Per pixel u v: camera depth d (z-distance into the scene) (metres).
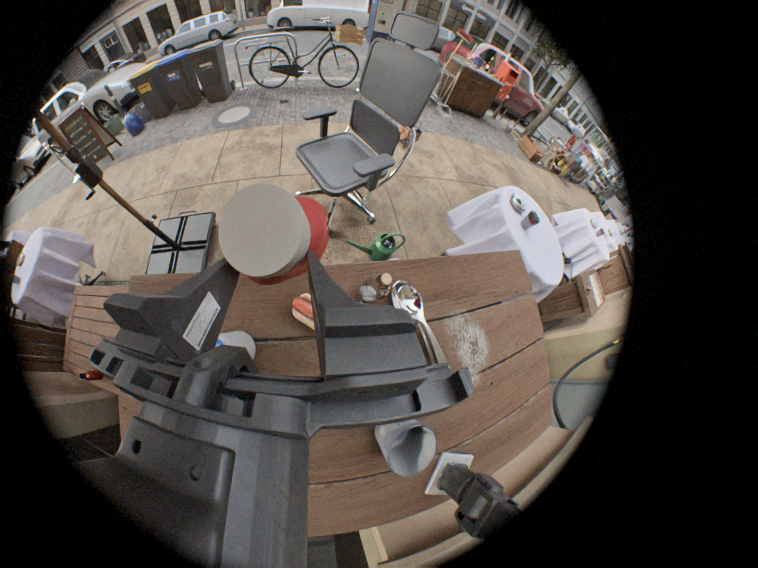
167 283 0.327
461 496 0.132
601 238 0.740
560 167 2.400
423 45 0.528
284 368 0.282
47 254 0.572
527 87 2.321
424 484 0.192
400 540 0.138
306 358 0.290
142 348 0.053
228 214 0.098
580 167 2.099
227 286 0.108
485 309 0.324
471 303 0.329
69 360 0.466
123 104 2.484
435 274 0.353
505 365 0.273
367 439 0.236
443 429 0.235
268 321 0.311
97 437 0.440
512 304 0.327
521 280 0.351
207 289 0.089
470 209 1.028
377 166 0.847
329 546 0.422
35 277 0.476
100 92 1.914
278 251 0.096
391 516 0.167
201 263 1.147
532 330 0.298
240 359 0.055
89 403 0.532
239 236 0.097
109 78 2.024
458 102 2.480
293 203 0.096
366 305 0.058
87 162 0.422
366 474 0.209
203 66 1.794
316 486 0.201
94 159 1.710
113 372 0.050
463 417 0.240
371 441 0.235
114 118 2.171
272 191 0.097
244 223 0.097
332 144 1.196
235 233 0.098
